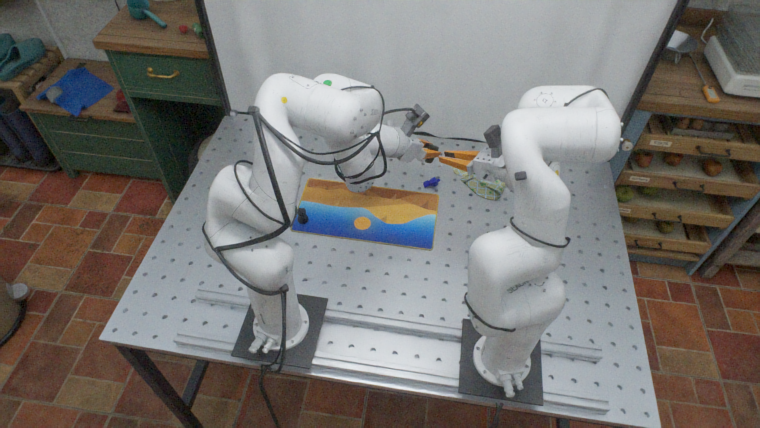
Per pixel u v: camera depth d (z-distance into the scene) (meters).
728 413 1.835
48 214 2.371
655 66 1.315
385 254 1.330
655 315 2.096
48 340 1.958
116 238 2.289
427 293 1.256
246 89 1.622
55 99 2.145
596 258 1.338
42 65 2.303
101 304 2.068
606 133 0.726
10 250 2.231
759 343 2.022
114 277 2.154
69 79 2.284
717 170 1.850
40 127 2.271
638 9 1.244
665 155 1.910
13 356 1.911
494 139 1.191
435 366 1.133
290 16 1.400
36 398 1.811
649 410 1.078
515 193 0.778
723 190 1.831
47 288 2.110
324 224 1.389
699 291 2.178
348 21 1.397
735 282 2.212
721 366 1.954
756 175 1.837
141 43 1.707
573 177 1.534
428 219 1.410
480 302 0.834
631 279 1.297
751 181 1.836
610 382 1.117
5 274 2.149
